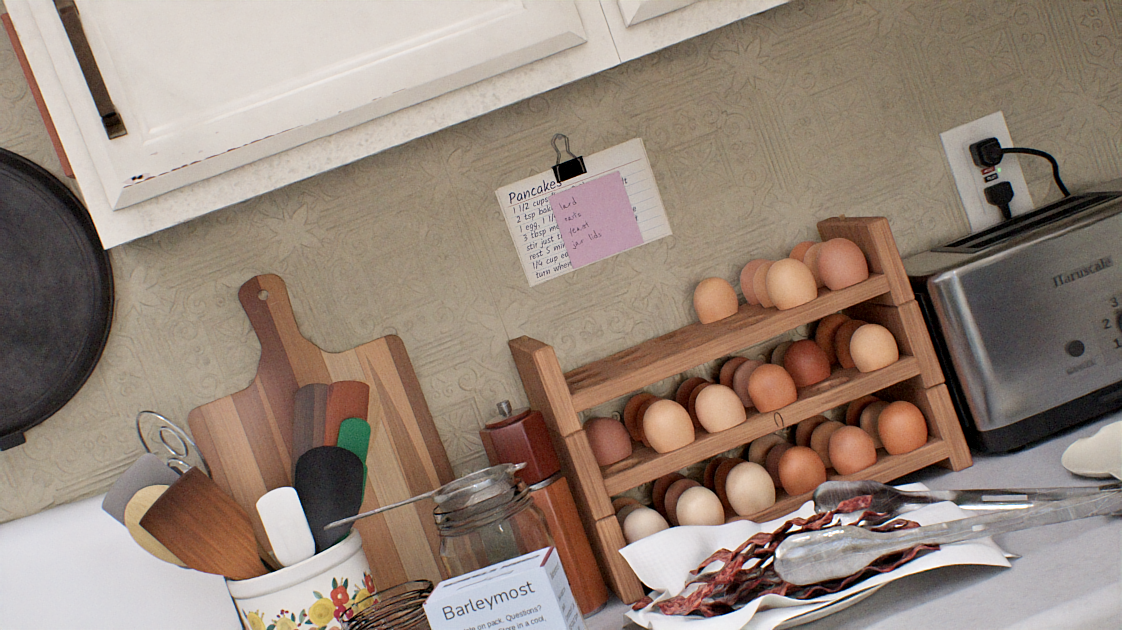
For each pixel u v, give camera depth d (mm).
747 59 1970
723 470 1864
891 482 1878
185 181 1565
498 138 1929
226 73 1567
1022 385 1809
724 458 1920
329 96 1575
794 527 1731
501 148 1930
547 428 1863
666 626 1526
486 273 1933
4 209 1806
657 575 1676
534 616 1402
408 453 1887
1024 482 1718
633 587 1778
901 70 1999
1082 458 1702
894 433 1828
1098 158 2040
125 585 1793
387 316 1917
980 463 1832
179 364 1884
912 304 1814
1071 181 2036
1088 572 1431
